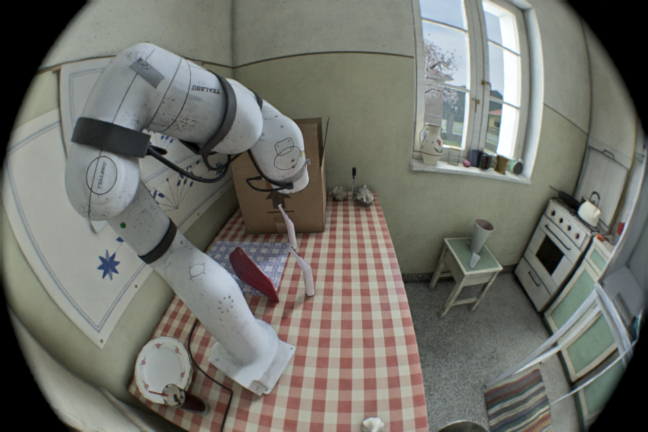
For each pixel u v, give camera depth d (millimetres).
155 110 108
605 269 177
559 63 363
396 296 509
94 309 210
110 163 82
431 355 979
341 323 454
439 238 1260
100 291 240
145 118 107
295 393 310
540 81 547
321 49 710
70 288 154
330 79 798
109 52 137
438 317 1203
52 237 119
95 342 182
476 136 980
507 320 1031
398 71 743
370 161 1021
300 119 864
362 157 1012
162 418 267
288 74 788
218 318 218
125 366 247
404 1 499
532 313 992
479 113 893
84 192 67
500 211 1099
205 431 205
